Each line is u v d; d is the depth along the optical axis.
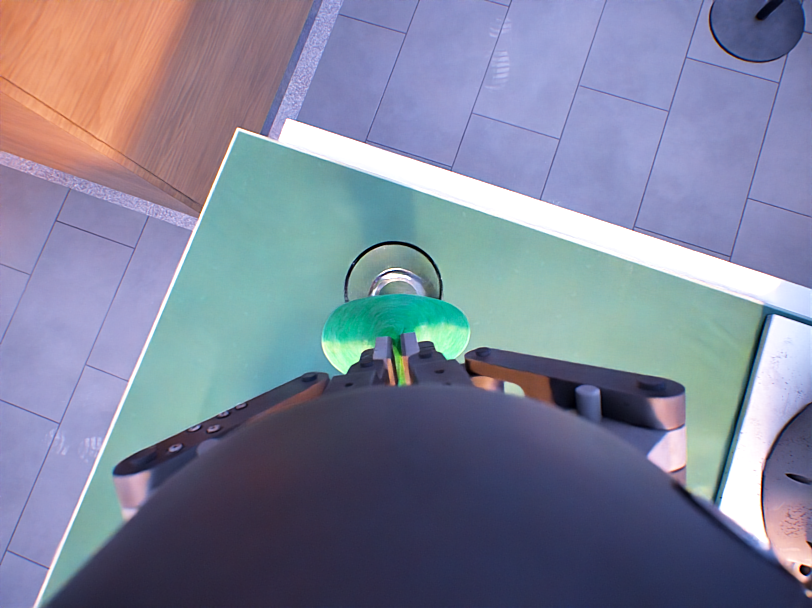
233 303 0.418
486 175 1.231
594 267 0.404
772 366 0.376
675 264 0.404
